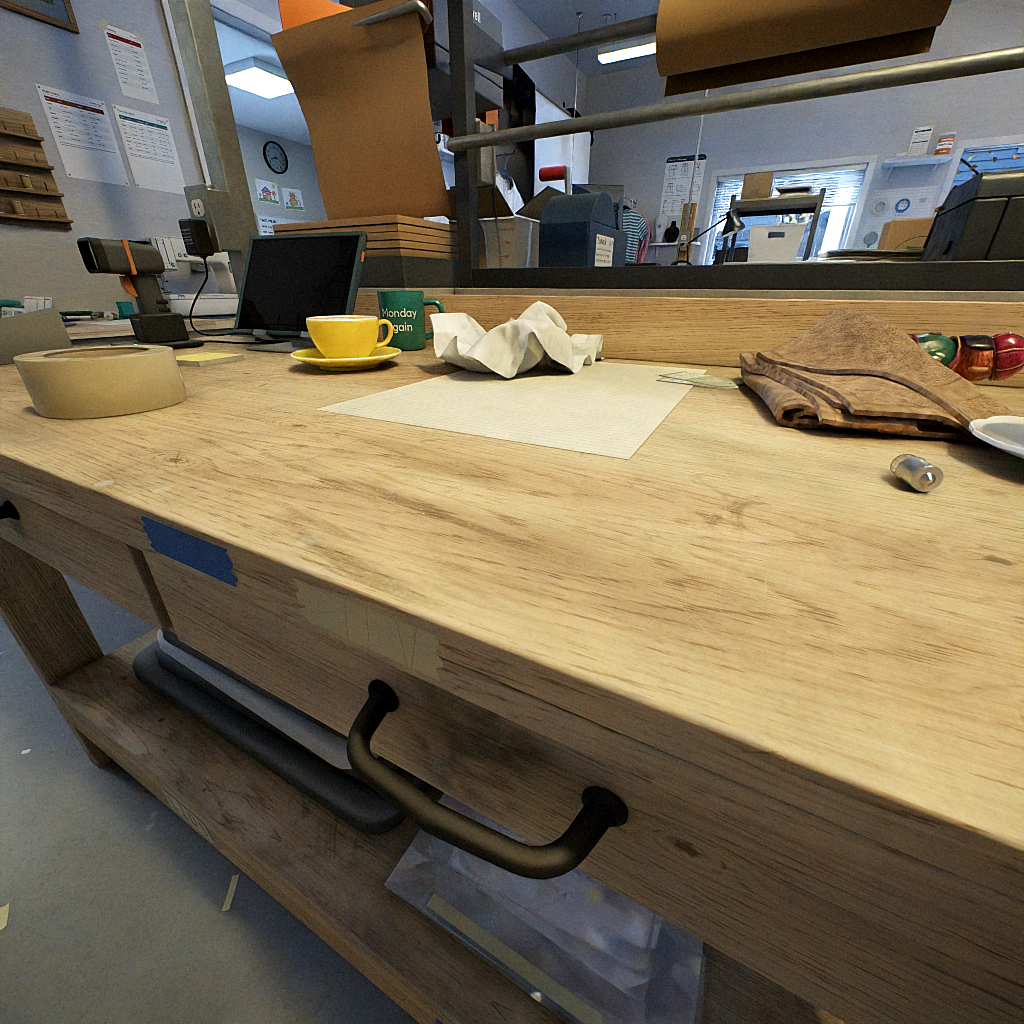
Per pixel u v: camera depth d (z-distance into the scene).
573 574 0.187
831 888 0.163
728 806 0.132
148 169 2.012
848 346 0.470
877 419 0.349
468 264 1.053
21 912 0.741
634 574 0.187
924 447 0.337
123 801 0.901
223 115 0.889
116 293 2.008
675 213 5.404
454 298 0.834
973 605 0.170
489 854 0.183
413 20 0.873
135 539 0.267
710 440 0.351
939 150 4.122
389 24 0.892
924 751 0.116
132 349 0.463
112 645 1.290
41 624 0.825
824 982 0.182
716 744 0.125
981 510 0.242
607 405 0.450
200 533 0.222
